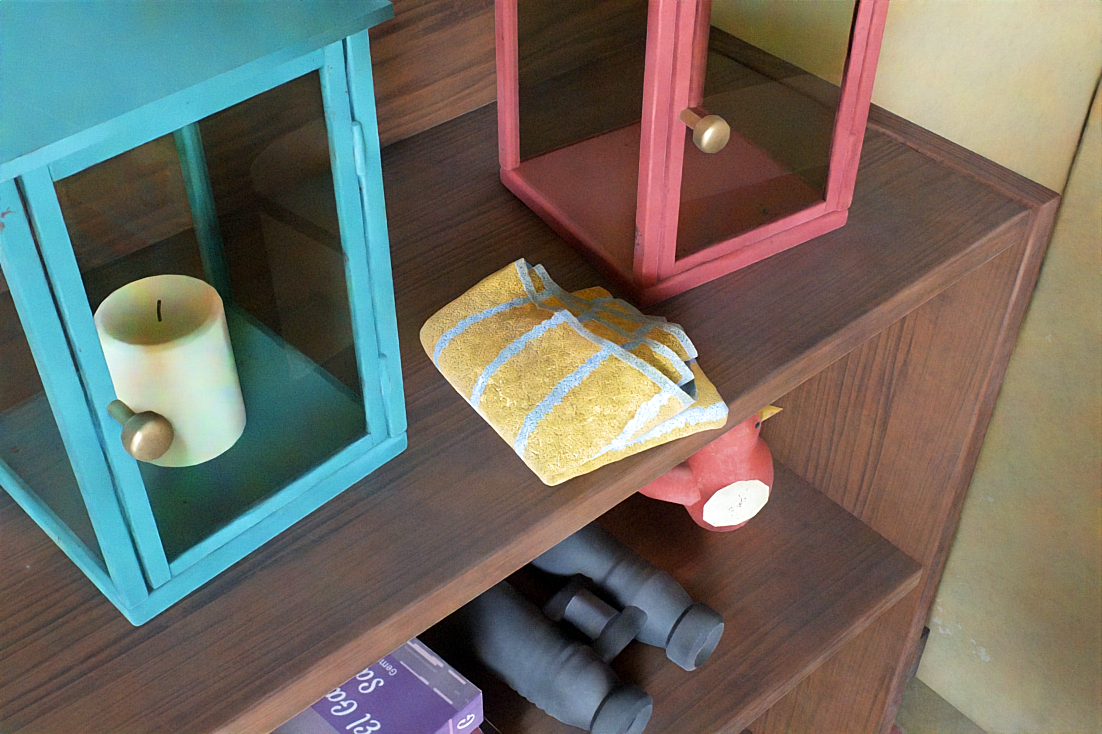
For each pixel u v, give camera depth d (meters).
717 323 0.612
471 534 0.511
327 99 0.421
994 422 1.756
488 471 0.537
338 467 0.516
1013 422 1.729
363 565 0.499
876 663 0.978
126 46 0.365
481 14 0.722
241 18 0.385
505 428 0.536
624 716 0.743
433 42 0.709
